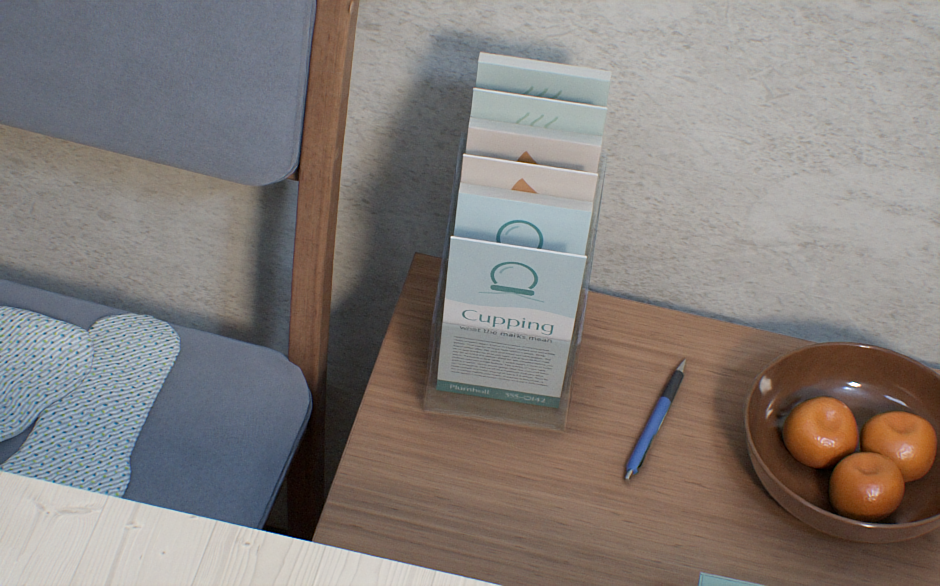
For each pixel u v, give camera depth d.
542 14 1.683
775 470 1.676
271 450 1.763
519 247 1.543
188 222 1.926
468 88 1.750
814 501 1.663
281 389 1.804
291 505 1.983
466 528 1.625
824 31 1.634
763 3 1.630
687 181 1.765
